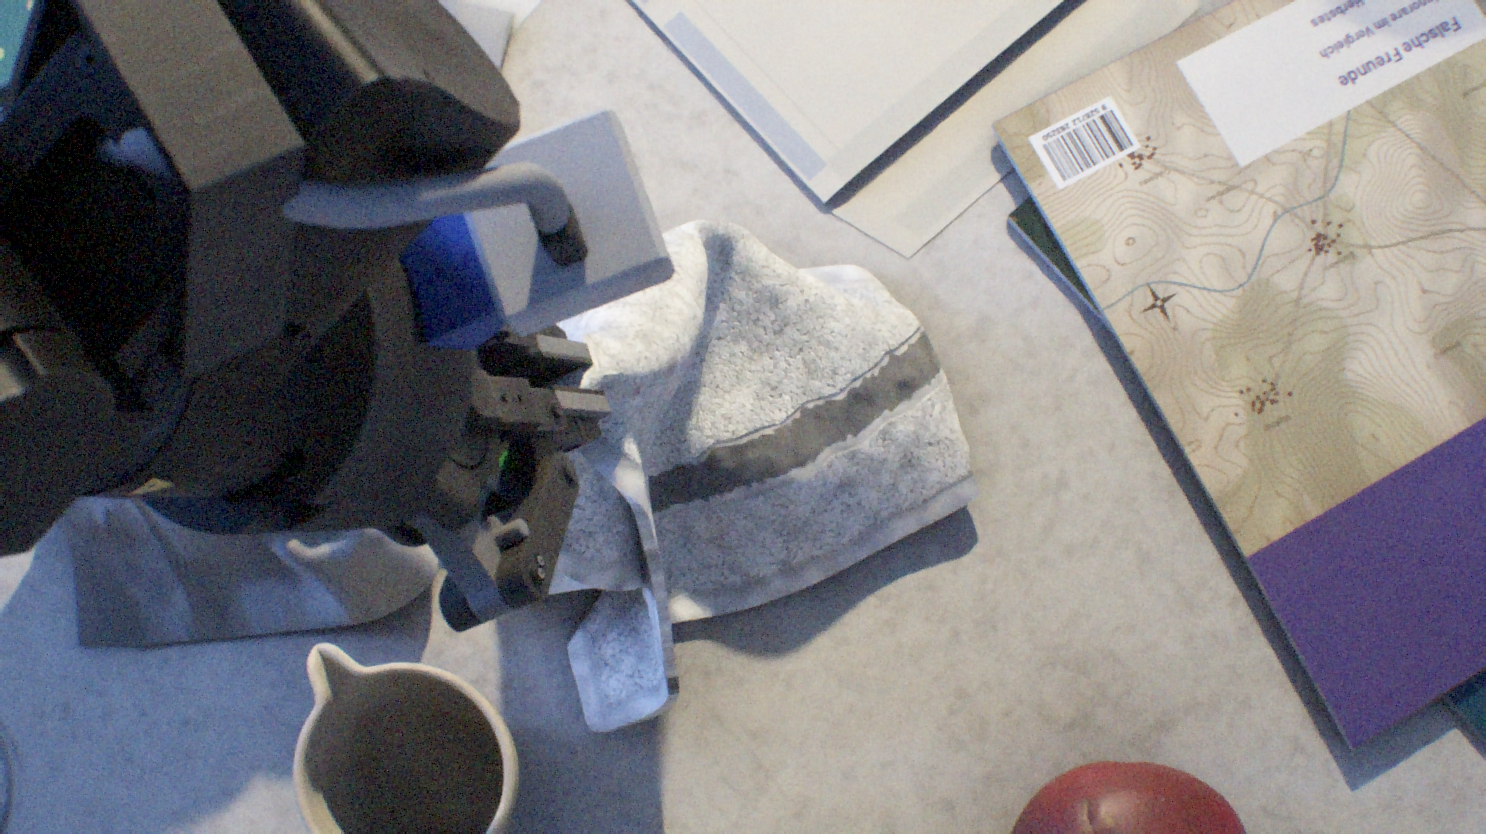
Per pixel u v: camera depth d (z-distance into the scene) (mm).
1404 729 732
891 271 765
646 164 773
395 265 407
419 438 414
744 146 775
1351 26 776
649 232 390
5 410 270
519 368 532
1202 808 672
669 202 770
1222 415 745
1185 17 786
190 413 349
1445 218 760
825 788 728
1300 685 735
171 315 318
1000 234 768
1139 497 749
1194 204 761
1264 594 735
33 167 317
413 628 738
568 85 779
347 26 307
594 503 600
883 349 720
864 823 725
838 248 767
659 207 770
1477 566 734
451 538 460
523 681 735
